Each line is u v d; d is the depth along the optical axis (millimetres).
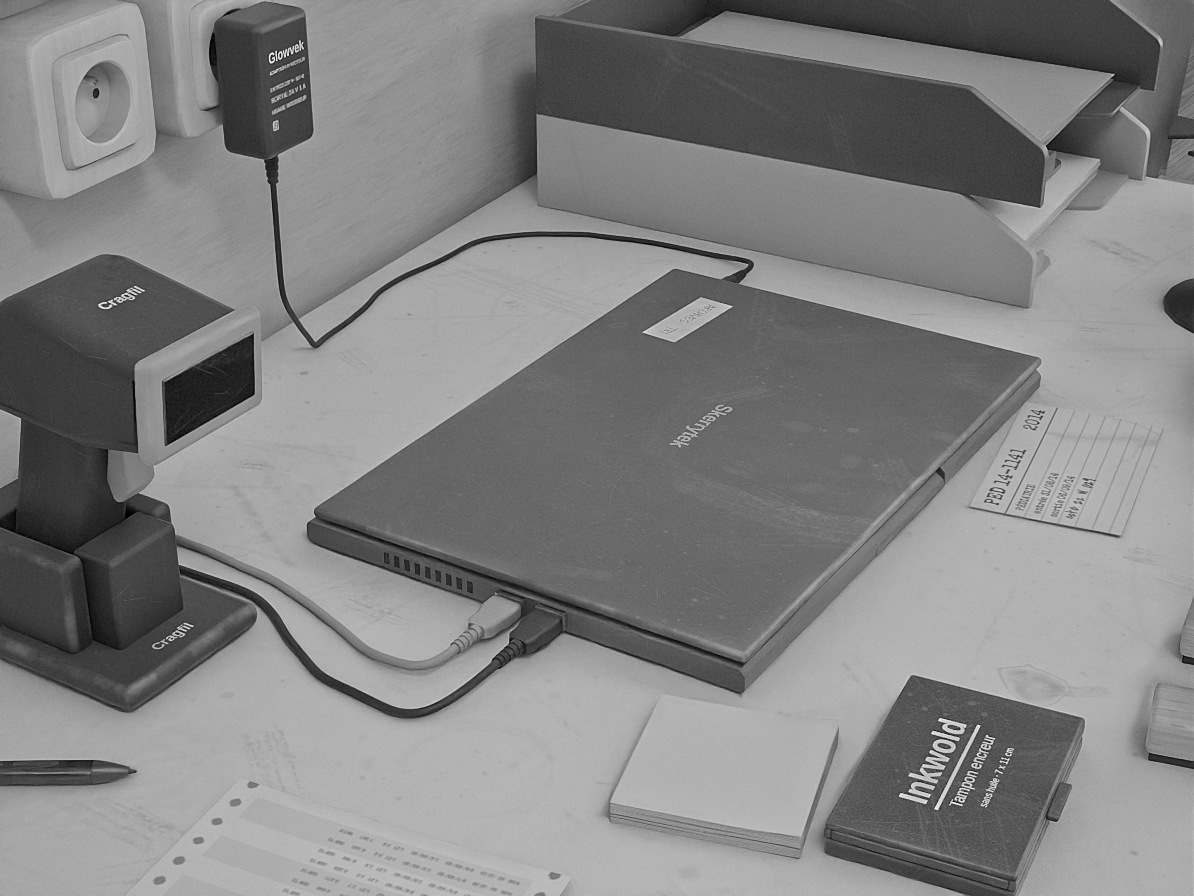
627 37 1285
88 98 986
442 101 1316
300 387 1132
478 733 849
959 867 756
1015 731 824
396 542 949
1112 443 1075
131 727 852
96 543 871
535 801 809
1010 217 1316
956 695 846
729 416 1055
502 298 1240
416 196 1315
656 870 773
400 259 1292
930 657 899
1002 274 1227
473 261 1290
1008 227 1219
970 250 1230
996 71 1392
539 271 1276
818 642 910
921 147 1218
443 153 1332
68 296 811
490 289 1251
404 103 1277
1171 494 1029
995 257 1224
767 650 884
